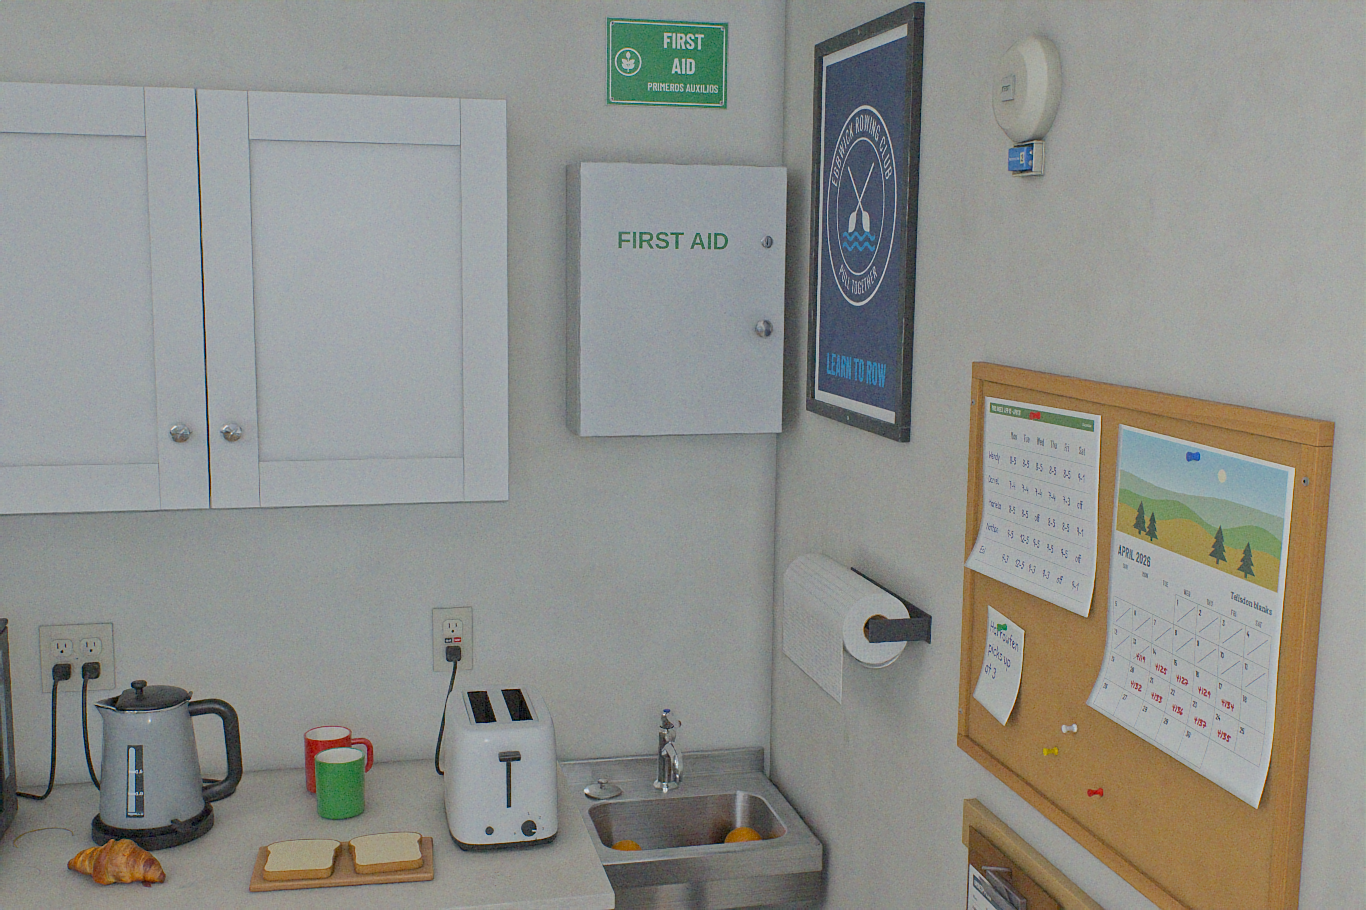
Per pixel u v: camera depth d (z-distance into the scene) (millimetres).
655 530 2638
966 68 1830
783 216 2456
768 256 2460
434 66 2434
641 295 2419
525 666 2618
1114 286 1492
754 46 2555
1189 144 1355
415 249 2183
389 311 2187
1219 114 1308
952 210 1881
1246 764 1267
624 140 2525
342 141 2130
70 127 2043
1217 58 1309
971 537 1809
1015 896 1666
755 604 2703
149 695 2221
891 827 2140
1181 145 1368
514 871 2129
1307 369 1196
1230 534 1288
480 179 2183
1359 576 1140
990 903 1752
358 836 2250
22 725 2431
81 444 2113
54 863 2138
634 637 2658
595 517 2609
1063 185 1592
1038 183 1648
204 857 2165
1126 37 1459
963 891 1893
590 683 2650
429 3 2418
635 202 2395
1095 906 1543
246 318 2133
